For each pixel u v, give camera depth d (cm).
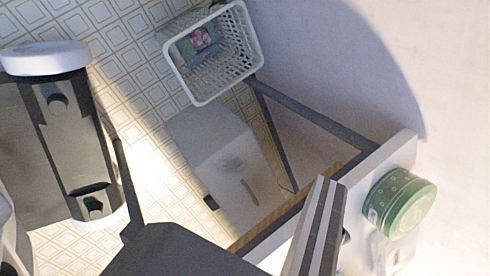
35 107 65.3
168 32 85.1
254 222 104.2
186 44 88.8
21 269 45.5
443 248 68.4
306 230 10.1
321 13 55.6
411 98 49.0
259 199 99.5
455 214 57.2
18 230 58.8
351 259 60.9
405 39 43.0
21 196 75.8
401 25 42.2
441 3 35.6
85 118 72.8
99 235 113.7
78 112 69.4
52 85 64.1
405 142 48.8
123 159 87.6
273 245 44.1
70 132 72.5
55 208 82.0
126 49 87.6
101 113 92.6
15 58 60.9
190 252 7.7
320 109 79.7
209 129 89.9
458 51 37.3
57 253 108.1
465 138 44.4
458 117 43.2
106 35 83.2
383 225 47.9
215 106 98.8
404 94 49.8
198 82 87.9
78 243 110.6
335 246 9.7
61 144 72.7
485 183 46.3
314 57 66.8
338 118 74.2
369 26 47.4
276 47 80.1
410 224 50.2
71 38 79.3
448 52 38.5
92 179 81.2
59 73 70.1
